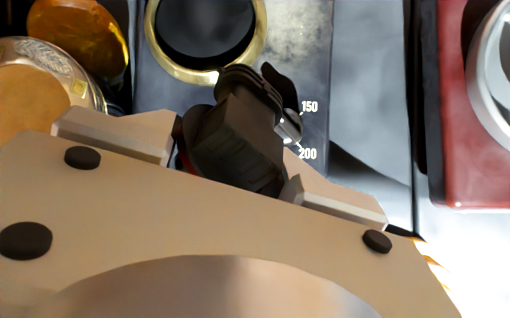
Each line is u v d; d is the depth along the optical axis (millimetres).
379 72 347
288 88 282
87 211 70
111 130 96
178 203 81
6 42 252
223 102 120
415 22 350
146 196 79
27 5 352
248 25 281
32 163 76
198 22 282
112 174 81
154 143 98
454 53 294
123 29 359
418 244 312
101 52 306
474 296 329
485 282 330
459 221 334
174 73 279
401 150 341
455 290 304
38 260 58
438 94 298
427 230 334
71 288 51
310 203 104
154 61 287
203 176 113
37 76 298
